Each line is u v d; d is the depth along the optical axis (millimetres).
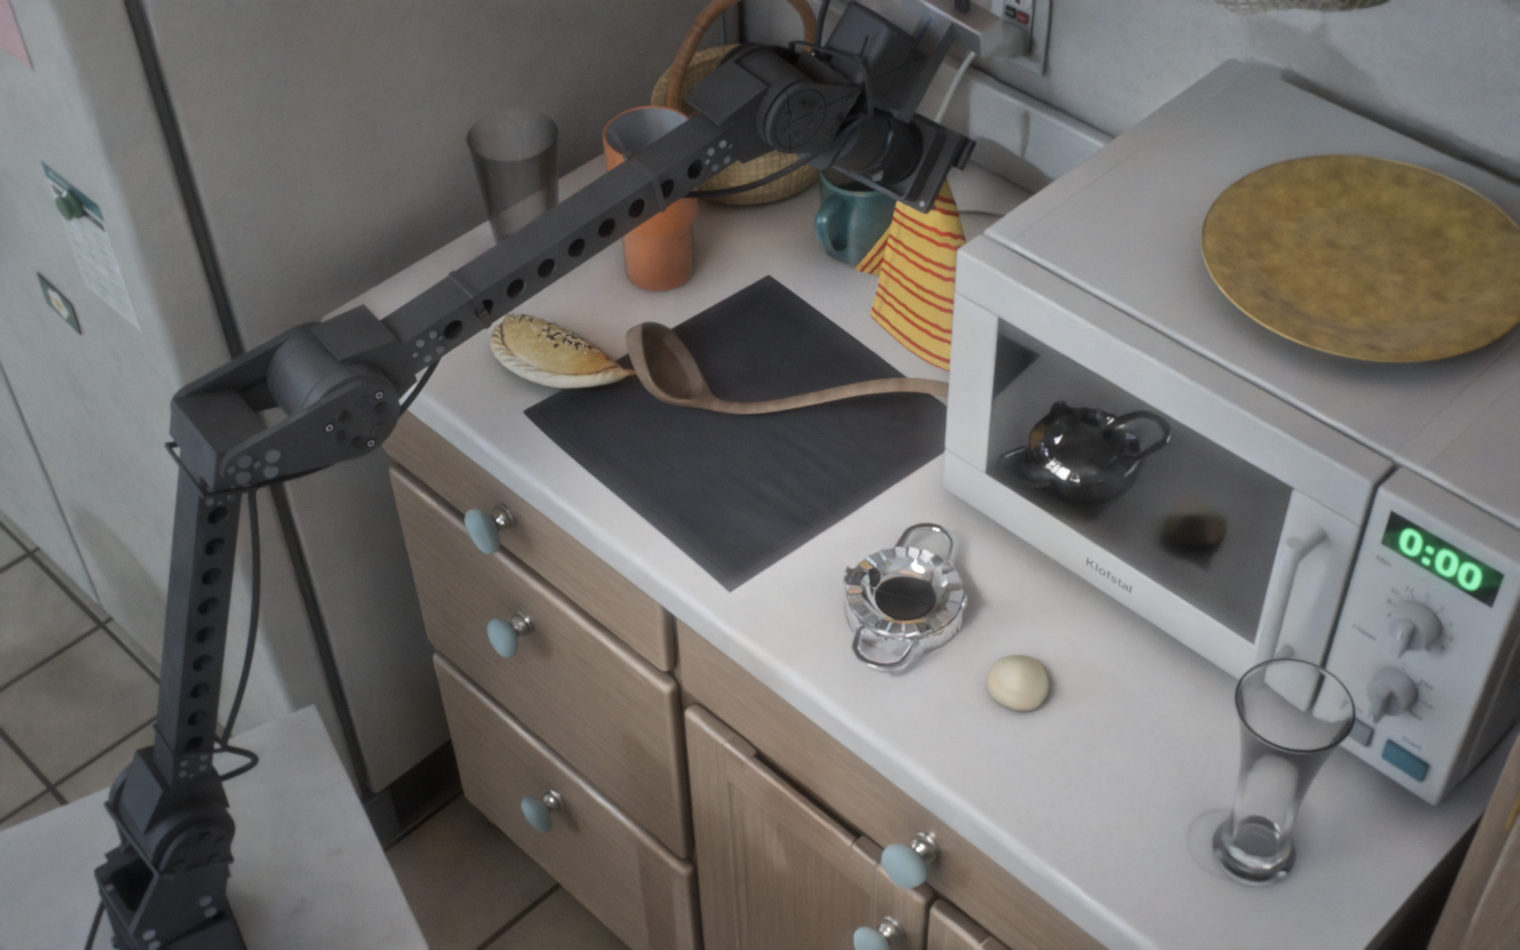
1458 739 1351
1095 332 1400
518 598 1921
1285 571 1321
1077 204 1497
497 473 1739
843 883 1737
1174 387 1370
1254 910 1370
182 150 1718
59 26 1563
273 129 1768
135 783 1464
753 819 1809
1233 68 1621
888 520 1648
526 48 1949
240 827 1663
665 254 1836
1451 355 1333
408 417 1877
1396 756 1403
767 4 2145
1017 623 1563
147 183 1697
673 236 1818
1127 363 1393
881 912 1692
